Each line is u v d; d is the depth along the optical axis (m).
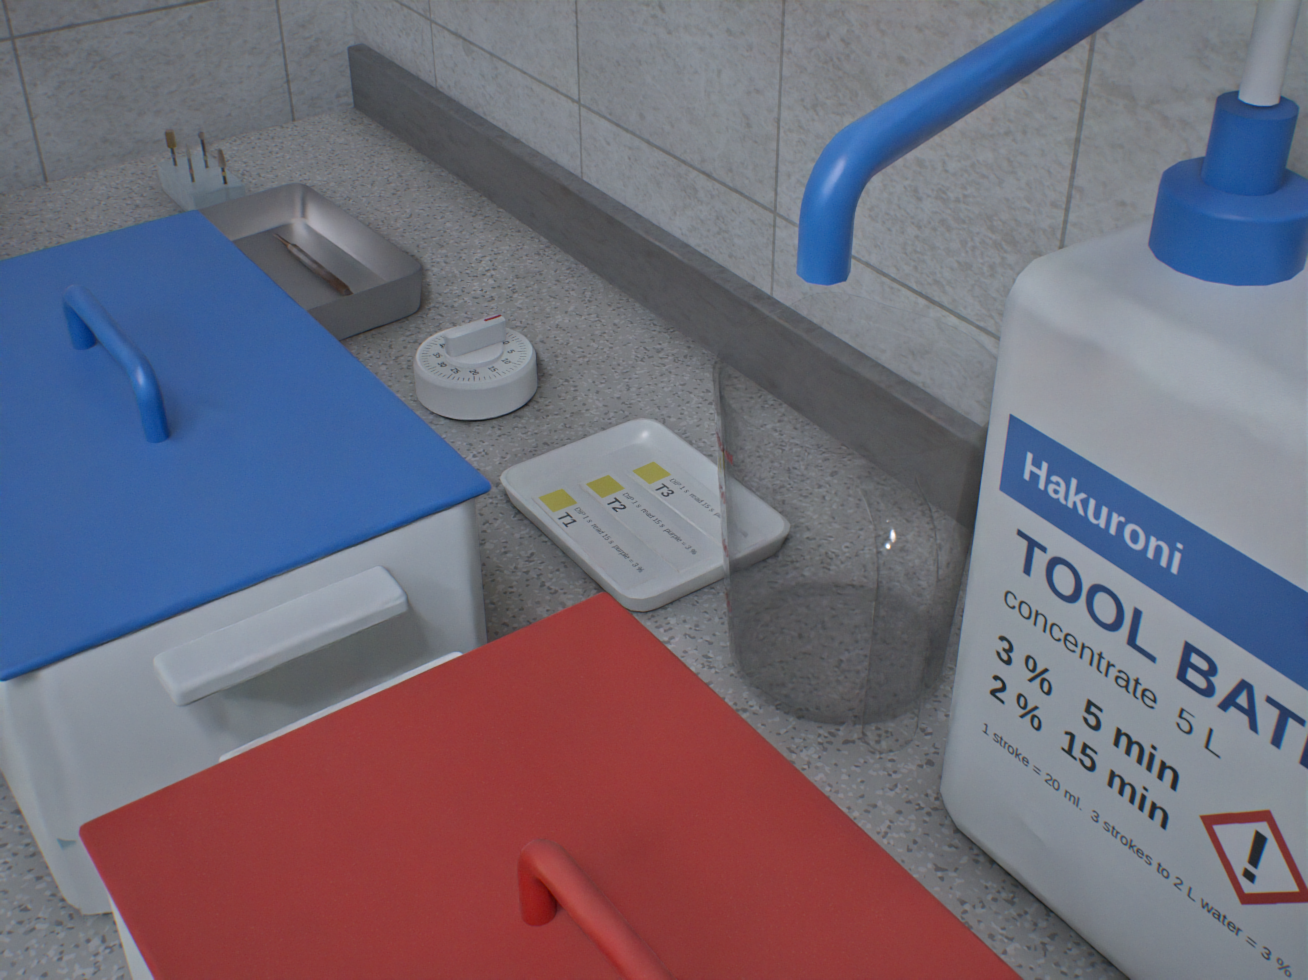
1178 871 0.511
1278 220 0.461
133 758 0.556
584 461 0.832
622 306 0.984
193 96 1.203
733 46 0.847
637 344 0.944
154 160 1.175
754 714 0.678
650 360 0.929
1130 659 0.497
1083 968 0.568
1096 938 0.559
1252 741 0.465
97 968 0.568
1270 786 0.465
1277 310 0.460
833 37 0.777
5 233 1.072
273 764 0.473
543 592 0.748
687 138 0.912
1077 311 0.473
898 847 0.615
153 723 0.554
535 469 0.817
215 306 0.714
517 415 0.878
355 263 1.025
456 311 0.979
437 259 1.039
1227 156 0.466
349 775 0.469
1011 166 0.705
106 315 0.639
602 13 0.944
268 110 1.245
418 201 1.114
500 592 0.748
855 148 0.299
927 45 0.724
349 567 0.575
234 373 0.664
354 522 0.576
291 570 0.561
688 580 0.734
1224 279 0.473
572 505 0.797
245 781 0.467
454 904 0.429
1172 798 0.502
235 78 1.217
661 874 0.438
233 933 0.421
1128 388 0.461
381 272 1.010
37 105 1.137
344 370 0.666
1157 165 0.637
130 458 0.611
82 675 0.527
